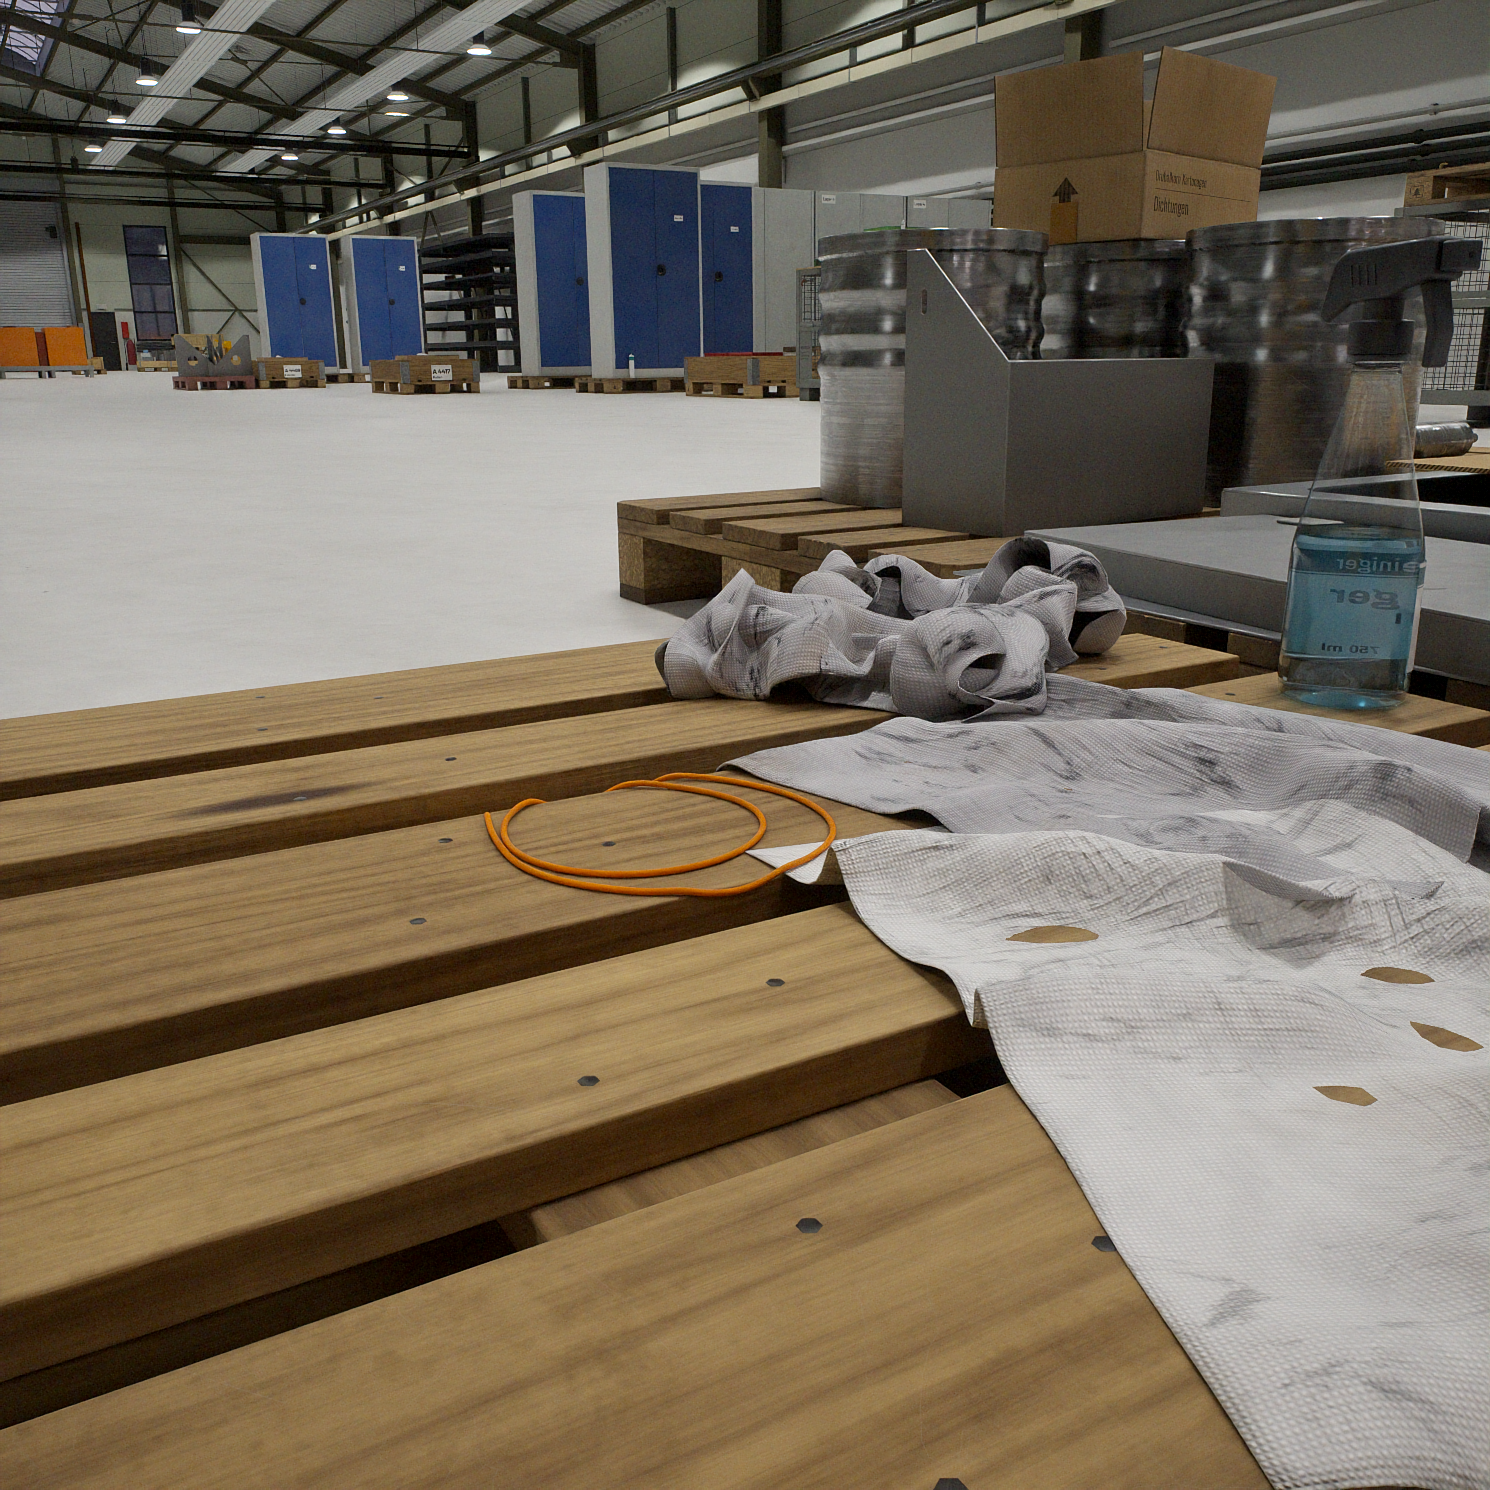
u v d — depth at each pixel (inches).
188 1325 19.36
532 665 38.21
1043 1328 12.07
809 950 19.77
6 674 63.58
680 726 31.77
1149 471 69.01
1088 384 64.72
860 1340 11.95
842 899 23.45
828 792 26.68
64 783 28.86
